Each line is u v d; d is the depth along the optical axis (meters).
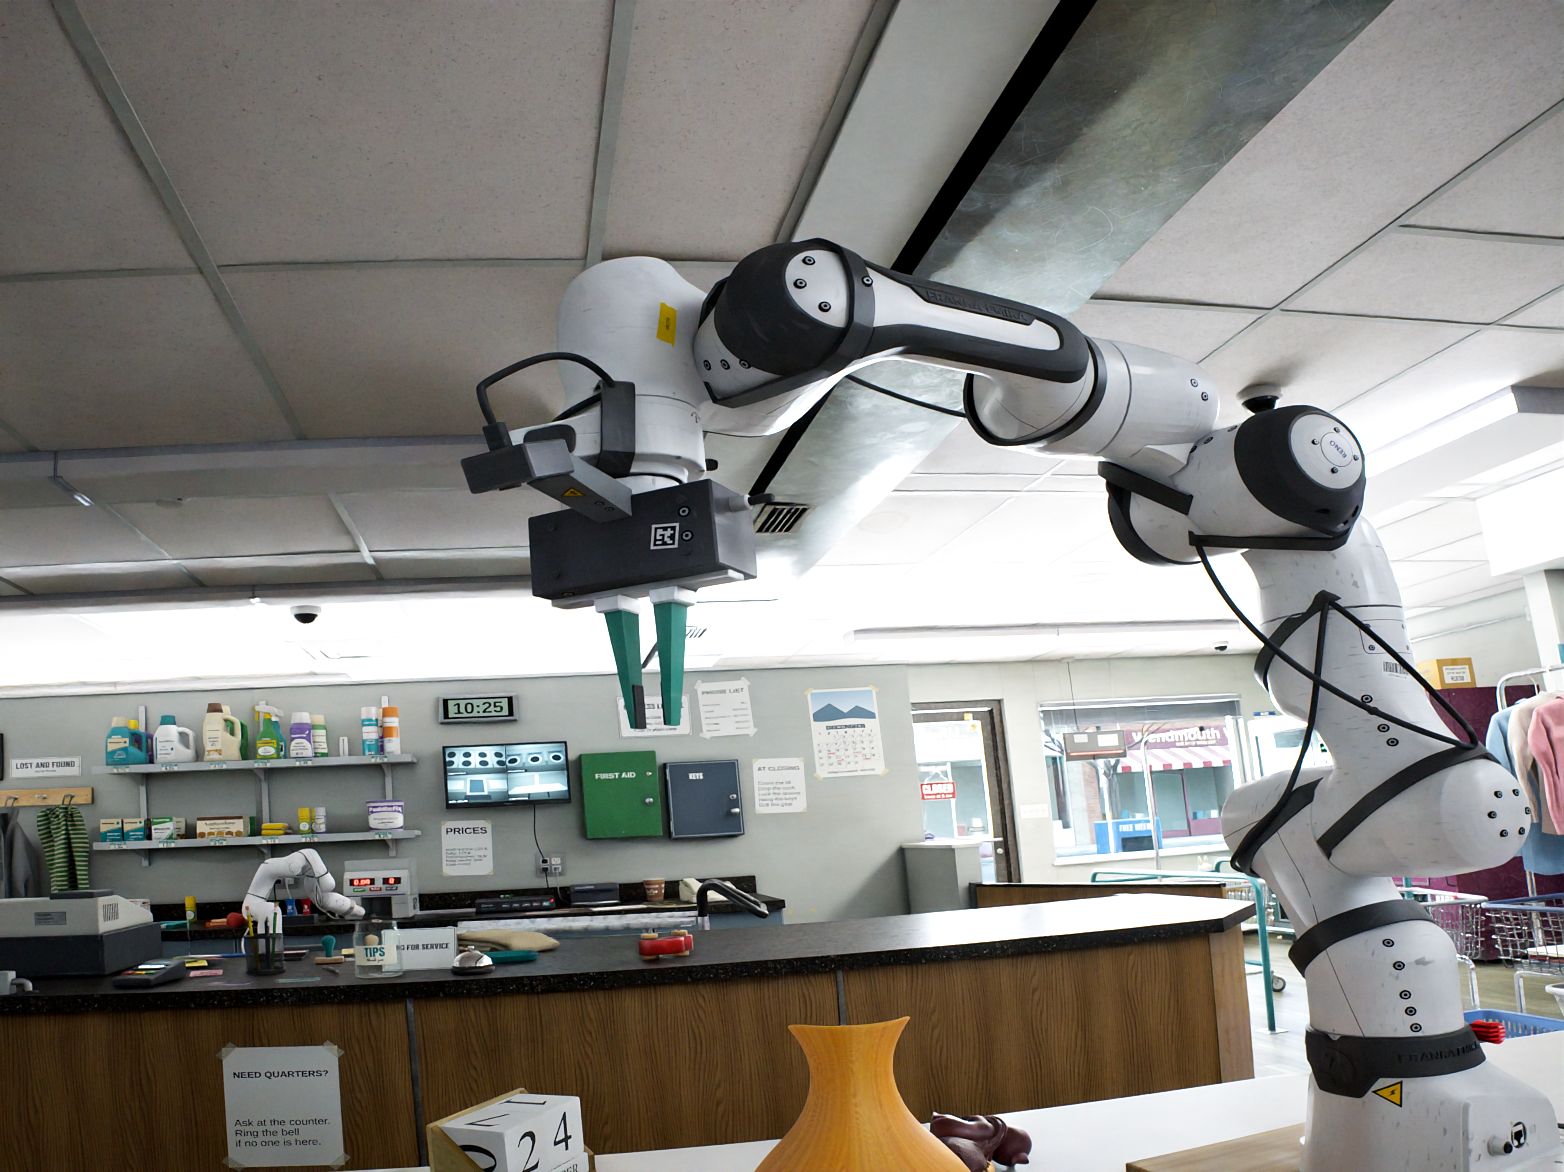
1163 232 1.990
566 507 3.160
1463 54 1.468
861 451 2.702
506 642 5.282
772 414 0.717
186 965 2.400
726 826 4.638
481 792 4.529
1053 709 7.872
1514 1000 4.514
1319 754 6.604
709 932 2.798
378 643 5.037
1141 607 6.019
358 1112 2.033
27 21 1.110
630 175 1.524
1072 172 1.486
